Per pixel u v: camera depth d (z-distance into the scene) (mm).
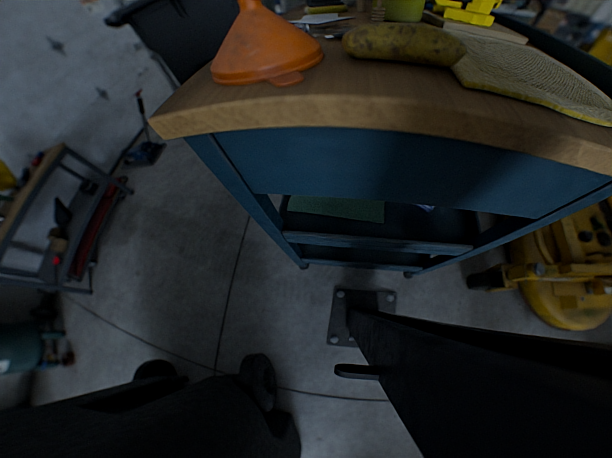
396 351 186
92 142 1216
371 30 102
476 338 196
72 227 924
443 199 223
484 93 102
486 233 339
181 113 129
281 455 382
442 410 80
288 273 914
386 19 206
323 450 549
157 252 1045
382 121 121
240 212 1083
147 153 1351
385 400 630
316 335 785
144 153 1351
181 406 311
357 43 112
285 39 112
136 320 879
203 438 236
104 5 792
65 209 920
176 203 1180
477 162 151
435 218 457
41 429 137
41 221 911
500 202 199
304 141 172
